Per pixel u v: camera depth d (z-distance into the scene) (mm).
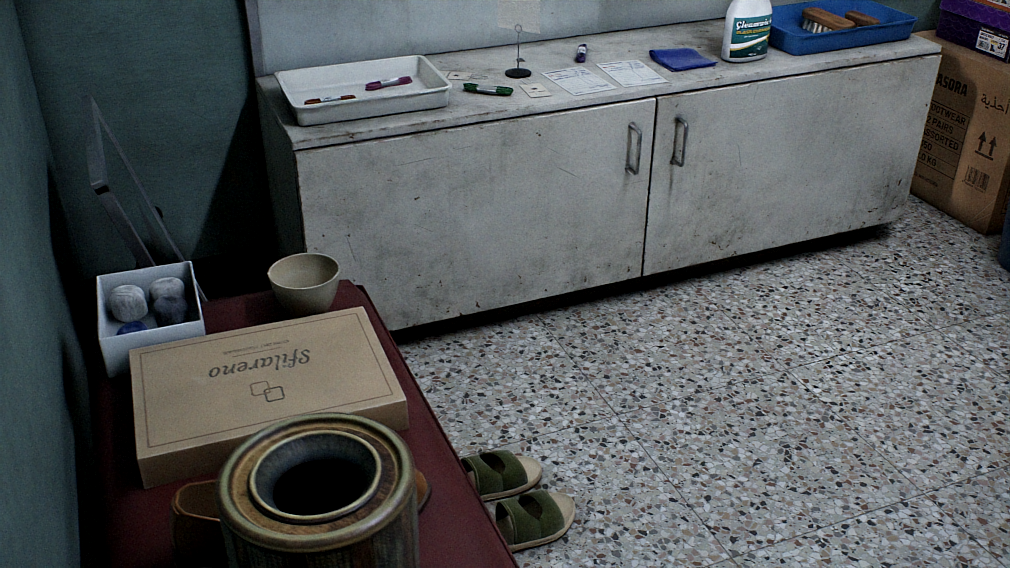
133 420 1219
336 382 1208
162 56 1998
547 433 1885
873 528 1672
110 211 1499
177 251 1973
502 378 2035
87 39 1929
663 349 2124
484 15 2196
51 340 1316
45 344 1243
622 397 1980
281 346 1274
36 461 978
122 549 1045
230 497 820
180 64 2019
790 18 2376
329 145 1815
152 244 1687
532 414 1934
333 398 1181
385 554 817
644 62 2153
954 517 1694
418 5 2128
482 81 2049
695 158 2135
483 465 1706
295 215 1912
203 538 957
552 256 2116
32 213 1408
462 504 1099
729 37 2124
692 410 1945
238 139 2142
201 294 2039
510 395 1986
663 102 2033
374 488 829
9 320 995
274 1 2008
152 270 1415
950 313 2246
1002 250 2415
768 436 1877
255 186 2210
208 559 972
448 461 1163
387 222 1922
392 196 1898
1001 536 1656
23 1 1855
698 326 2201
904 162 2386
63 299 1596
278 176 2029
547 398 1978
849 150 2297
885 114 2286
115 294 1372
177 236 2197
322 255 1424
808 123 2210
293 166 1814
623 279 2225
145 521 1071
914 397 1980
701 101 2068
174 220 2176
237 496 828
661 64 2137
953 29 2581
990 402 1967
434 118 1873
